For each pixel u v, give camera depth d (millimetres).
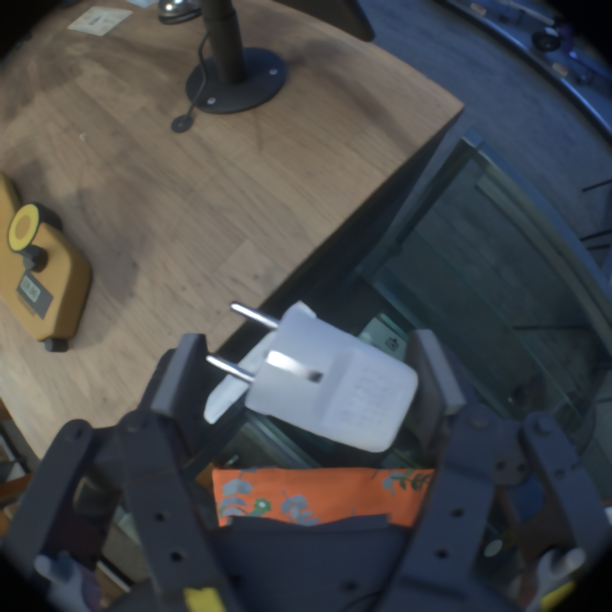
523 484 76
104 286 287
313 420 97
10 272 252
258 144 305
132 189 300
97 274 289
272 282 286
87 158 307
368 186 298
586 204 1273
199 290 286
